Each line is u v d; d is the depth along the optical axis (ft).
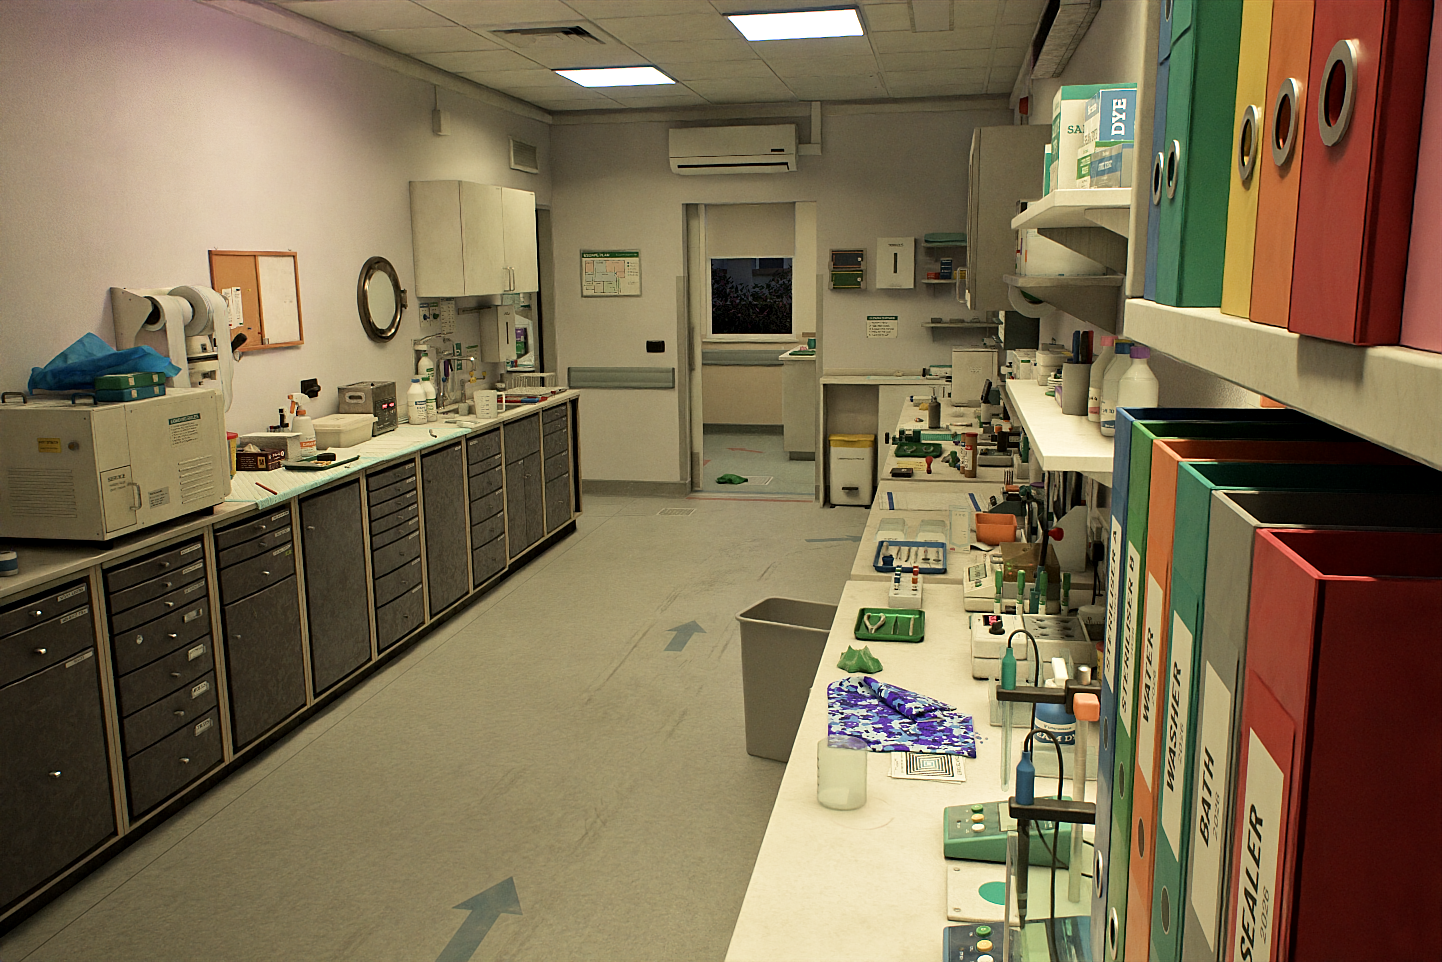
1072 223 7.434
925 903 4.648
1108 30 10.080
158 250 13.821
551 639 17.383
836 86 23.605
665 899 10.218
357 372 18.519
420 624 17.216
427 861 10.925
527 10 16.437
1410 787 0.963
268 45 15.939
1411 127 0.862
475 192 20.491
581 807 11.971
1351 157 0.914
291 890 10.453
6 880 9.598
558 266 27.636
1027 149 12.952
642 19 17.110
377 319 19.018
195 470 11.816
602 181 27.066
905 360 26.501
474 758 13.199
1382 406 0.857
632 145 26.783
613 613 18.650
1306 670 0.964
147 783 11.245
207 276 14.737
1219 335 1.371
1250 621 1.129
